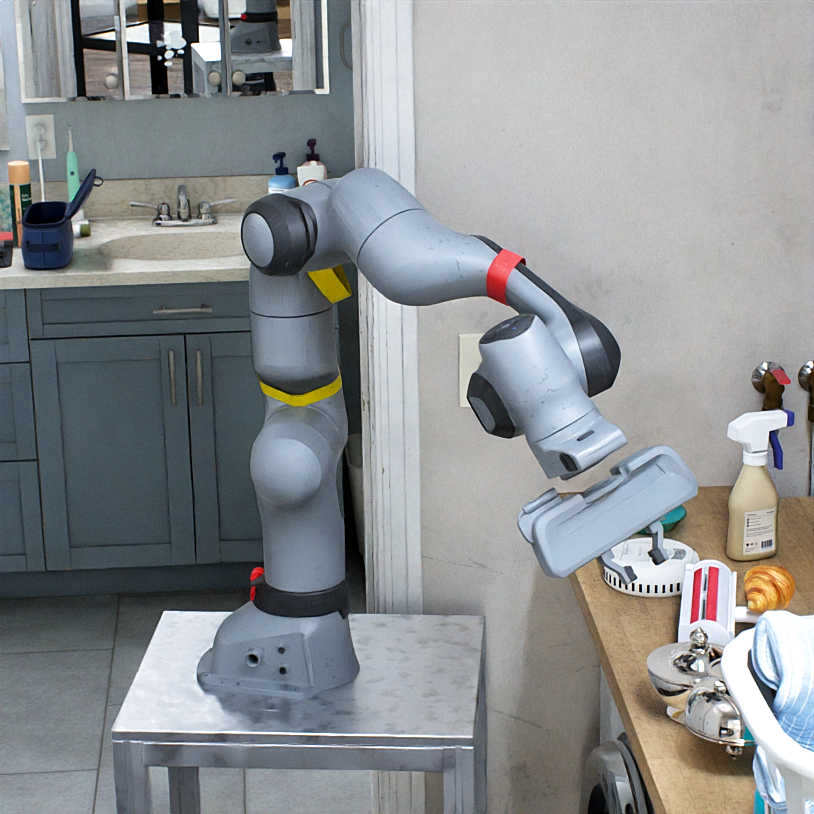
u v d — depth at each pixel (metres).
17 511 5.378
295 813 4.464
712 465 3.360
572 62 3.148
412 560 3.356
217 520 5.416
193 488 5.385
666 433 3.338
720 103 3.183
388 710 2.952
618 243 3.238
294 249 2.722
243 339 5.274
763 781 2.107
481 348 2.478
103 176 5.677
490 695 3.456
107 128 5.638
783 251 3.260
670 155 3.202
